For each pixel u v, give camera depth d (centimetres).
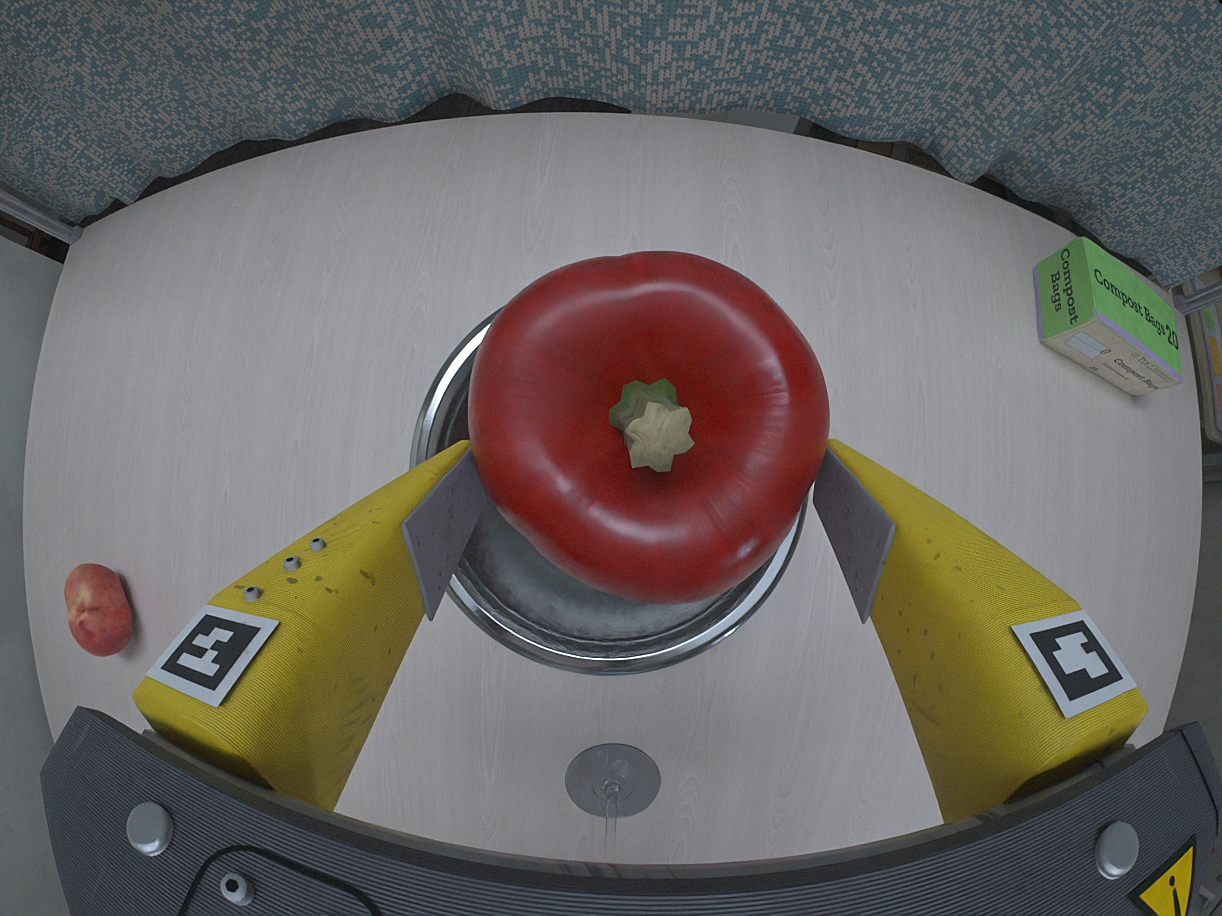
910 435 33.1
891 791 31.0
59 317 39.6
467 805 32.8
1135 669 29.2
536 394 9.8
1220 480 79.4
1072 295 27.3
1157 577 29.8
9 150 18.1
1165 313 23.7
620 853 31.9
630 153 35.7
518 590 27.2
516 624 24.5
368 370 35.5
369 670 7.0
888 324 33.7
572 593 29.6
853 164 34.8
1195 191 15.2
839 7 21.6
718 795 32.0
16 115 14.0
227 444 35.9
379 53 28.5
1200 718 65.2
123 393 37.4
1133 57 9.7
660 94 33.5
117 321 38.2
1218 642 68.6
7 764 28.7
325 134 138.8
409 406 35.1
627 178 35.6
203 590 35.2
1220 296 22.0
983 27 17.7
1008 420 32.6
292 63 28.1
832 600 32.6
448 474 10.5
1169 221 21.9
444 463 10.9
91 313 38.9
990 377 32.9
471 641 33.8
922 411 33.1
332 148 37.6
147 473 36.4
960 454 32.7
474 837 32.6
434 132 36.9
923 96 27.5
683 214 35.1
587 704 33.0
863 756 31.5
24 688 40.2
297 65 28.5
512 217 35.8
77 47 13.3
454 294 35.6
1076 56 13.4
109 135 27.1
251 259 37.1
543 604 27.3
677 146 35.6
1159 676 28.5
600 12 25.7
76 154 26.3
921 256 33.9
